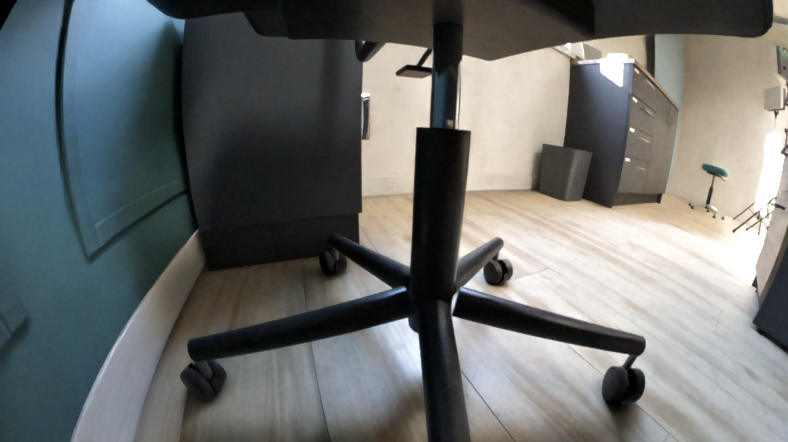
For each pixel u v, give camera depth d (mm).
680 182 2596
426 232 251
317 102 496
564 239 804
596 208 1261
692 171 2379
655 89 1107
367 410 276
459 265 354
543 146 1378
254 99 441
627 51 1486
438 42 192
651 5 108
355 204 621
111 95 182
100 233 186
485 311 277
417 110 1111
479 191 1392
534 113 1358
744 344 265
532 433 241
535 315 270
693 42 1701
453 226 249
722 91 1595
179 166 441
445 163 222
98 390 130
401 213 972
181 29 335
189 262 464
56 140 101
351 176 591
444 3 149
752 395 159
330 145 544
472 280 561
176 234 422
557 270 607
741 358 238
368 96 632
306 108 492
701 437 157
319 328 255
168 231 388
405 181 1220
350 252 436
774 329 227
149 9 200
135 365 213
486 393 301
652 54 1651
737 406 162
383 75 992
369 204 1069
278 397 276
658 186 1546
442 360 209
